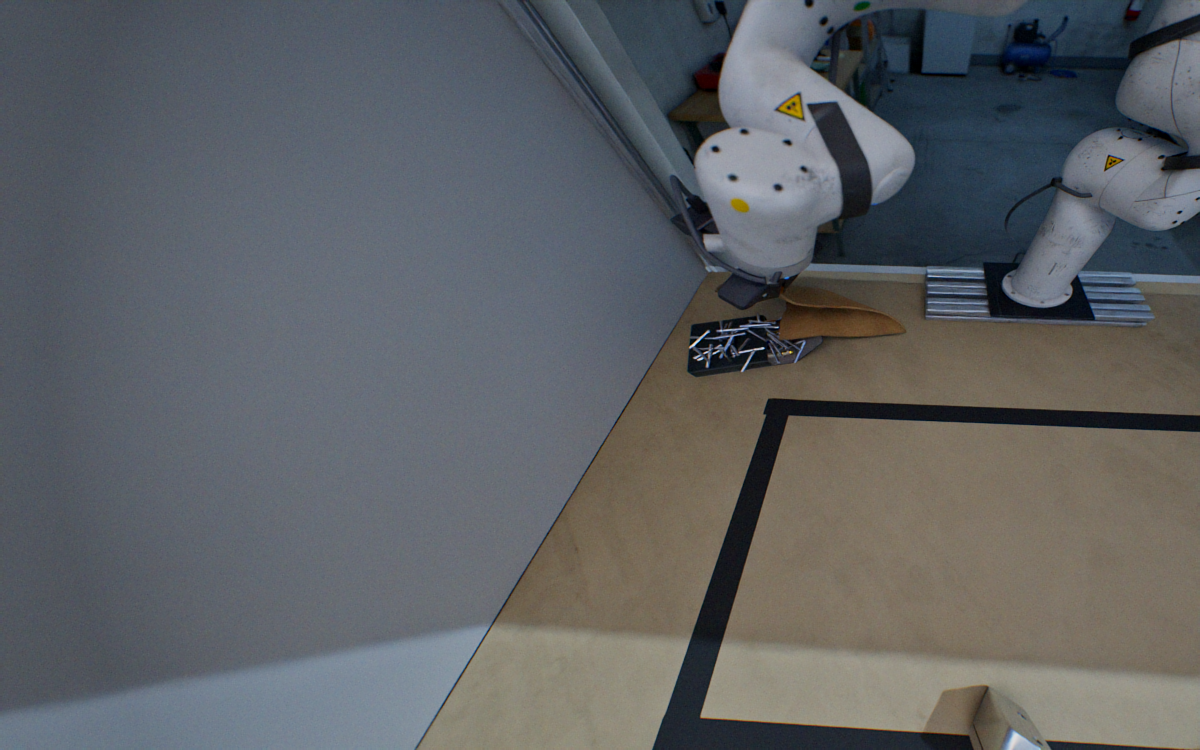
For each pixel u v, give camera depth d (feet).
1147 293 2.322
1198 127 0.995
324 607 0.861
